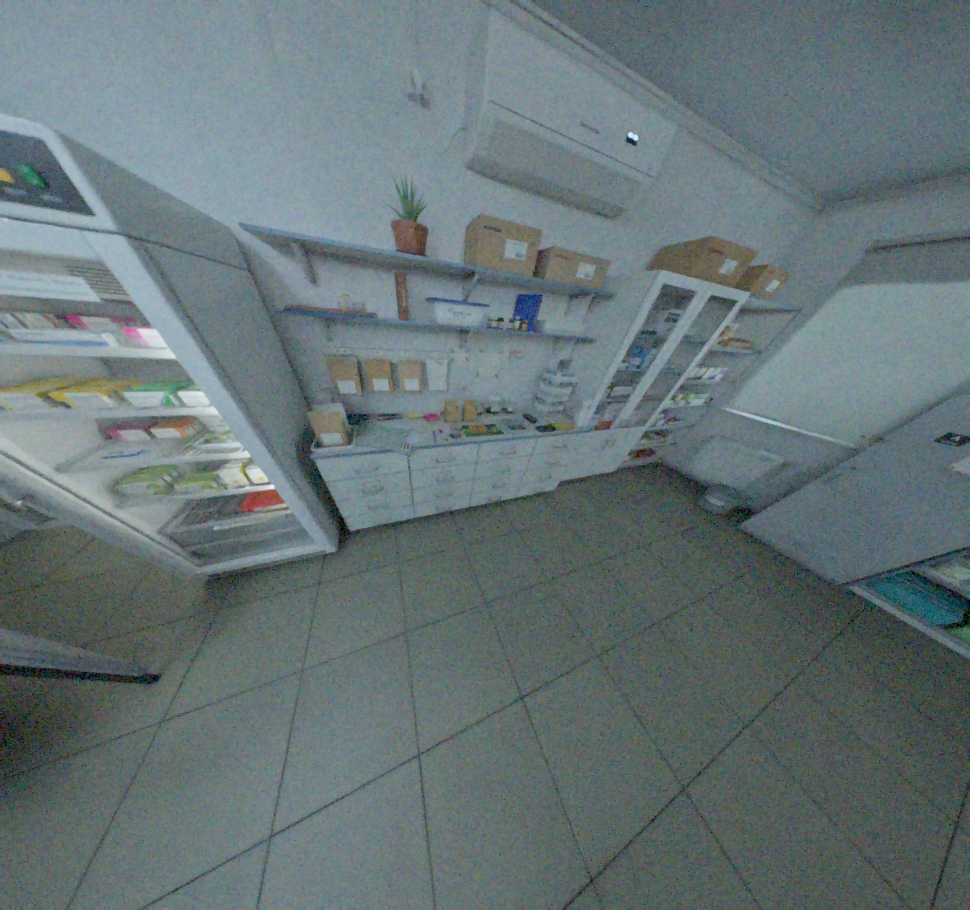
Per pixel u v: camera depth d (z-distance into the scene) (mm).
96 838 632
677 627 1227
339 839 661
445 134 860
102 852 618
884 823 765
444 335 1335
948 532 1177
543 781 776
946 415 1142
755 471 2004
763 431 2005
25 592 1102
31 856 605
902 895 664
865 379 1537
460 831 687
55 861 603
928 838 748
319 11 648
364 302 1113
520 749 829
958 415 1117
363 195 893
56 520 1432
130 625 1031
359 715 864
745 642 1194
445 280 1161
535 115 781
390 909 590
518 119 778
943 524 1186
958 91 852
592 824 716
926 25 694
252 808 689
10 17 543
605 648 1117
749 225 1493
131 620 1047
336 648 1026
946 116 941
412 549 1487
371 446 1152
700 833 719
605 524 1835
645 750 853
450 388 1540
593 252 1299
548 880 638
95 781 704
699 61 842
